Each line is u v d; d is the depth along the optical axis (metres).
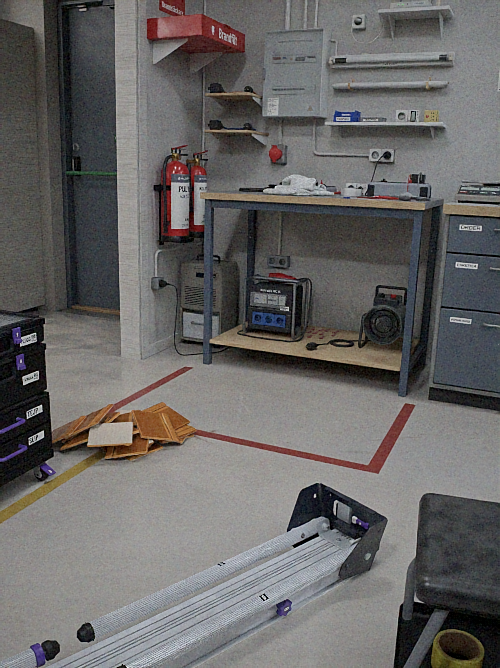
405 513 1.930
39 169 4.263
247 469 2.192
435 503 1.218
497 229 2.540
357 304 3.552
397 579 1.610
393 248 3.400
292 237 3.624
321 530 1.679
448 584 0.979
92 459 2.230
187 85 3.485
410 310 2.844
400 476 2.168
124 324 3.388
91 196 4.364
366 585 1.584
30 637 1.368
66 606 1.474
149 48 3.110
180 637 1.249
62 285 4.506
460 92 3.093
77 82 4.211
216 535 1.789
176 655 1.223
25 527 1.794
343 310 3.593
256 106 3.540
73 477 2.097
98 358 3.405
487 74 3.024
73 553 1.681
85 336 3.835
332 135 3.402
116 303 4.474
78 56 4.165
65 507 1.909
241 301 3.848
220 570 1.474
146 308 3.374
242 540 1.768
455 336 2.740
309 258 3.609
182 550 1.712
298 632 1.413
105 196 4.317
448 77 3.100
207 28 2.998
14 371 1.855
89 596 1.512
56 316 4.320
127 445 2.170
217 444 2.385
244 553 1.539
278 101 3.345
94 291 4.532
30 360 1.929
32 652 1.193
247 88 3.299
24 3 4.026
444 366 2.788
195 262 3.597
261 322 3.389
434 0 3.047
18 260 4.201
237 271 3.815
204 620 1.346
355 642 1.385
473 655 1.225
